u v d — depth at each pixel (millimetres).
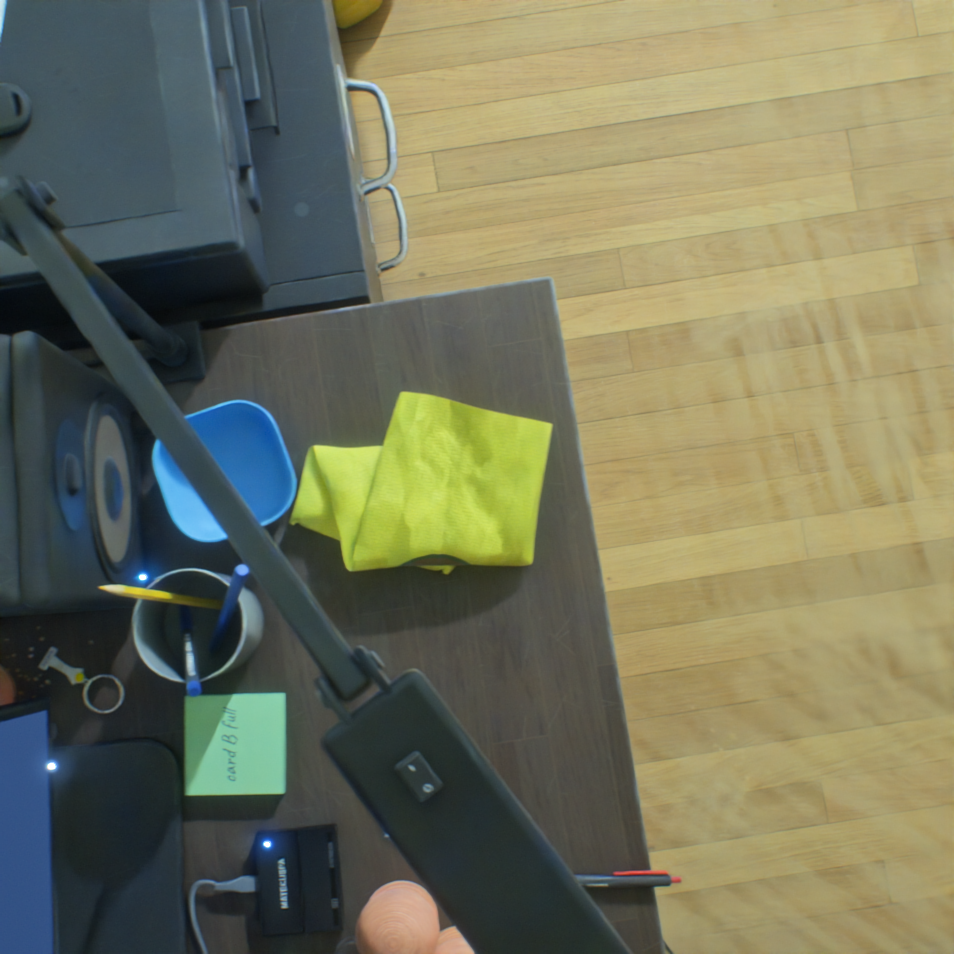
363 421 1103
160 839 1058
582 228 1872
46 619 1089
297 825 1075
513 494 1059
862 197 1876
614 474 1842
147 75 1009
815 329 1860
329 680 622
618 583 1829
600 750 1080
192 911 1063
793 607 1827
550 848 619
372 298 1249
